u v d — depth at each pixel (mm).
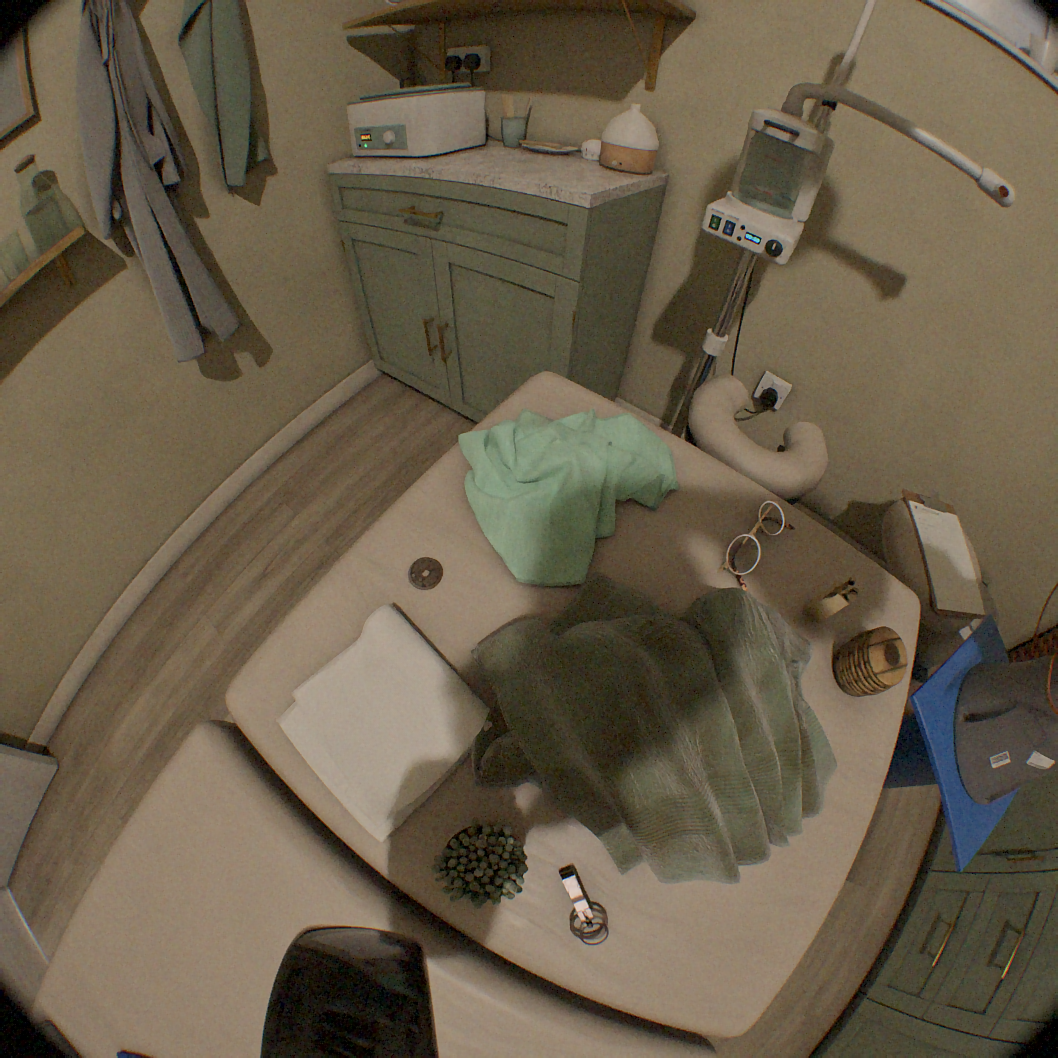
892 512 751
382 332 1305
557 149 778
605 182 649
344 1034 53
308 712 338
